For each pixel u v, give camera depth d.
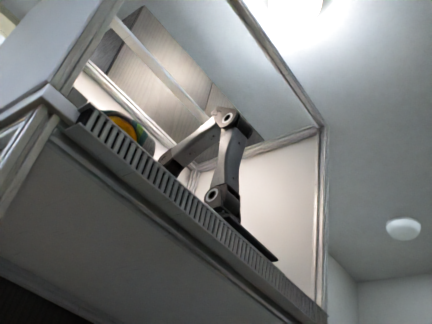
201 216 0.709
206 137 1.230
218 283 0.912
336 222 3.733
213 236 0.717
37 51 0.747
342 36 2.342
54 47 0.671
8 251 0.979
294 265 1.203
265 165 1.547
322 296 1.065
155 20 2.103
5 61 0.923
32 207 0.794
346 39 2.352
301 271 1.177
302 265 1.187
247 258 0.784
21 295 1.204
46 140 0.552
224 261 0.801
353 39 2.344
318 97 2.698
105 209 0.752
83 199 0.739
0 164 0.504
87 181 0.692
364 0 2.165
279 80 2.649
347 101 2.683
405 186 3.208
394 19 2.215
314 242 1.173
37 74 0.620
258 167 1.564
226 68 2.649
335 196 3.451
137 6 2.421
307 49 2.443
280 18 2.210
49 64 0.612
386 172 3.125
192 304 1.034
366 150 2.987
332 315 3.846
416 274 4.182
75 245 0.890
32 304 1.221
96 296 1.110
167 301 1.048
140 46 1.356
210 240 0.728
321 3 2.217
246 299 0.953
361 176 3.208
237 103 2.858
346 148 3.006
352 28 2.295
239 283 0.819
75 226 0.823
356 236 3.849
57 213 0.795
